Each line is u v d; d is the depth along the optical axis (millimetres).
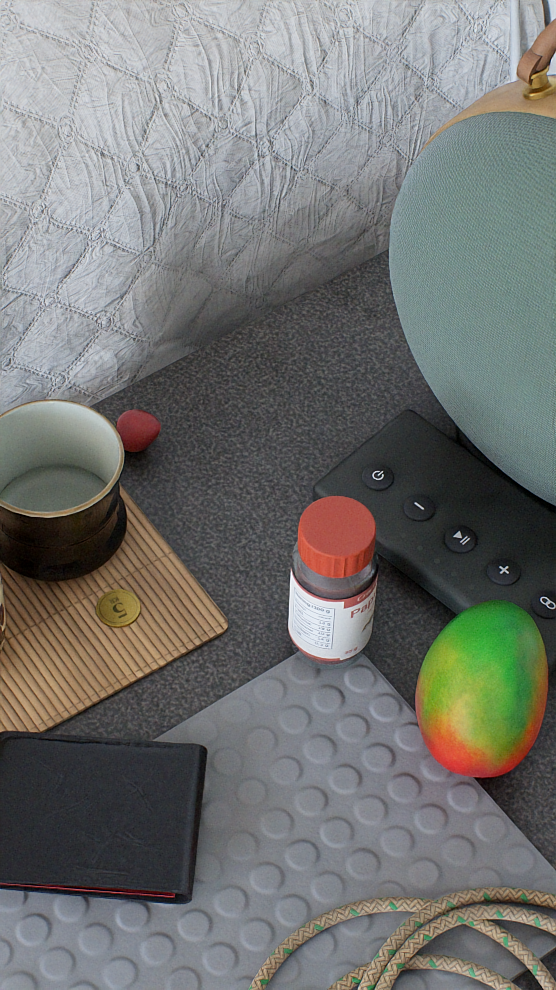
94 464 1101
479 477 1120
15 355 1160
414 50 1198
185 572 1099
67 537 1058
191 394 1179
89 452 1097
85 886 981
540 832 1012
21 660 1064
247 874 990
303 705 1049
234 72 1129
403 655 1074
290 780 1022
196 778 1007
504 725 980
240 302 1270
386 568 1107
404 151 1259
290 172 1208
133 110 1104
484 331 1013
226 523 1123
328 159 1221
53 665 1062
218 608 1086
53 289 1140
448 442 1134
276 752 1032
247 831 1004
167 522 1123
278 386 1184
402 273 1059
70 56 1089
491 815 1012
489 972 955
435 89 1233
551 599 1069
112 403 1173
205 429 1163
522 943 965
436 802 1016
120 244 1143
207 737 1036
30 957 962
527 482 1084
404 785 1022
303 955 966
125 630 1076
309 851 999
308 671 1061
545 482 1064
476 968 956
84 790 1001
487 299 999
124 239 1142
